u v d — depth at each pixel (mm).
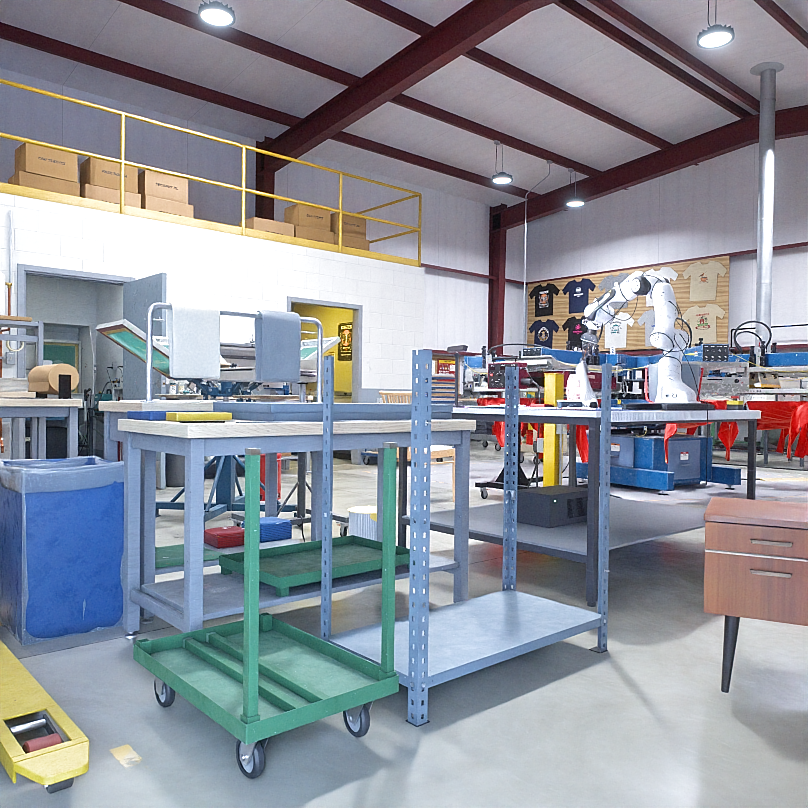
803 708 2062
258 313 3063
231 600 2388
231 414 2493
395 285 9769
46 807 1522
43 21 8461
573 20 8996
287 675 1855
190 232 7800
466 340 15355
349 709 1857
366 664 1928
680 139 12778
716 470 7341
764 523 2093
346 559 2868
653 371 4200
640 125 12120
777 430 11752
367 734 1870
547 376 5242
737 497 6625
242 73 9831
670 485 6670
